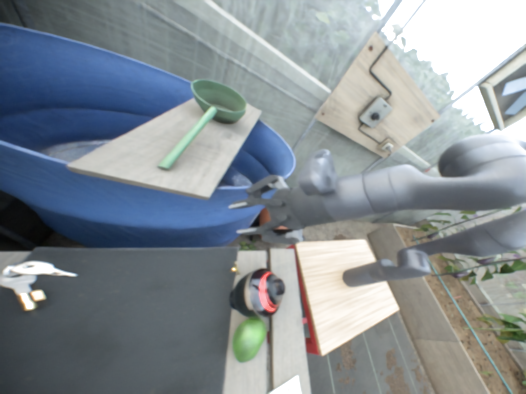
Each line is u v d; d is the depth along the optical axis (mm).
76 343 233
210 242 622
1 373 196
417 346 1388
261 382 312
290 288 452
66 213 336
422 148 1543
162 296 308
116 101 487
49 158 222
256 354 332
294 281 471
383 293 723
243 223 633
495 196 141
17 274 240
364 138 920
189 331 300
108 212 338
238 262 419
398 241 1722
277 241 243
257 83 677
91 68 407
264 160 721
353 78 643
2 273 235
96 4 451
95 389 221
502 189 134
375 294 693
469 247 370
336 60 847
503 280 2818
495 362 1350
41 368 210
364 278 571
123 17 477
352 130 858
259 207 588
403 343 1351
